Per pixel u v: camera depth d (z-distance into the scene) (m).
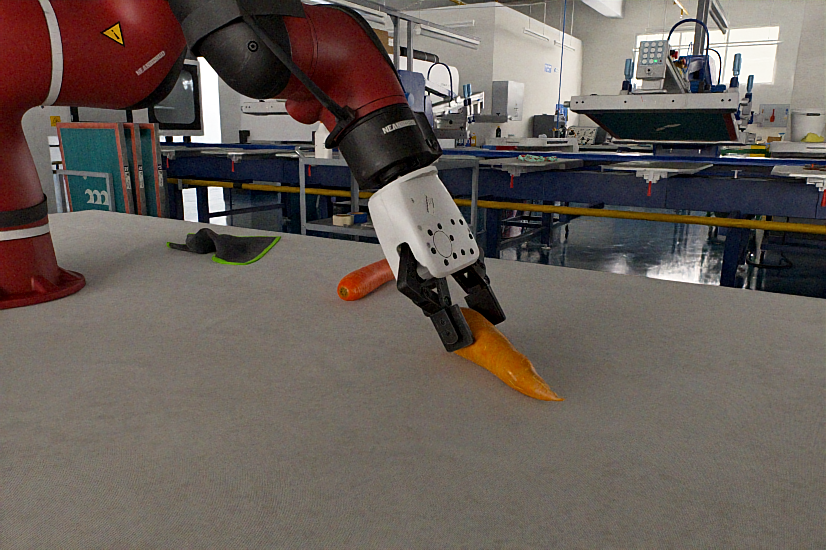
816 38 5.685
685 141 3.766
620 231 6.671
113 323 0.724
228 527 0.354
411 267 0.564
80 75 0.758
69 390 0.536
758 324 0.752
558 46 12.693
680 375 0.586
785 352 0.651
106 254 1.119
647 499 0.386
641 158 4.283
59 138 4.313
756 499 0.388
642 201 3.856
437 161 2.894
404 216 0.572
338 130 0.581
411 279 0.557
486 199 4.290
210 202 8.894
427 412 0.504
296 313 0.770
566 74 13.355
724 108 2.810
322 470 0.414
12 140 0.781
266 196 9.790
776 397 0.539
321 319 0.746
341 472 0.412
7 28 0.693
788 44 12.173
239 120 9.618
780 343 0.681
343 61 0.563
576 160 3.955
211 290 0.875
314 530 0.352
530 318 0.760
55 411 0.497
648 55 2.909
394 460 0.428
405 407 0.512
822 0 5.609
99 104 0.816
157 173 4.244
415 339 0.678
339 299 0.840
